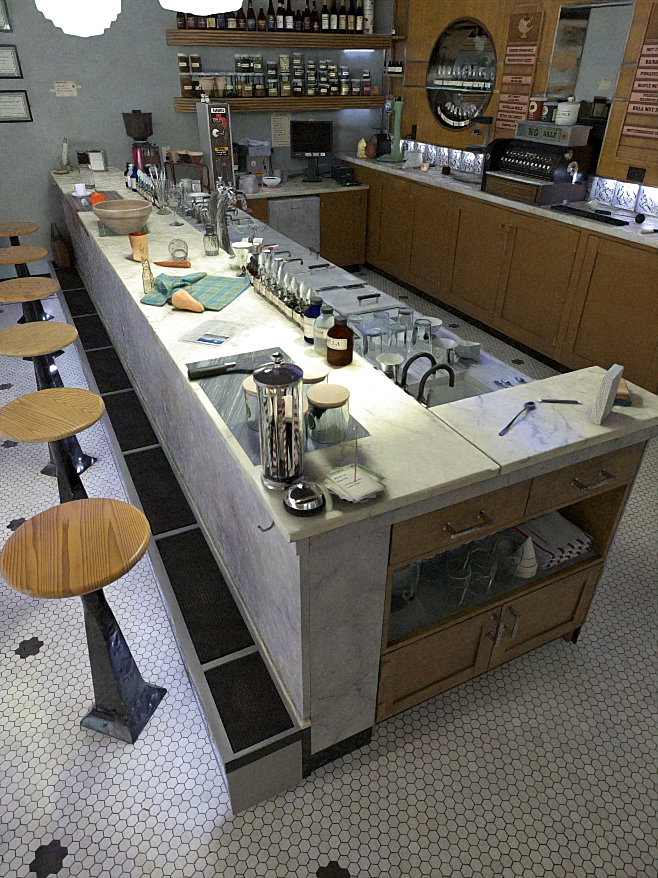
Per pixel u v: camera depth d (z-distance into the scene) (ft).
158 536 7.030
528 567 5.730
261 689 5.334
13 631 6.883
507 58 13.342
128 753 5.686
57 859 4.930
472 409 5.008
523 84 13.098
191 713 6.039
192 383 5.366
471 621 5.465
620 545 8.197
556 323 12.215
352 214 17.486
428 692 5.761
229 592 6.317
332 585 4.321
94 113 15.353
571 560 5.987
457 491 4.373
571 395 5.234
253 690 5.327
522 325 13.135
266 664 5.555
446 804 5.320
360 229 17.808
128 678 5.750
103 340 11.894
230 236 11.800
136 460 8.369
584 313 11.559
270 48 16.425
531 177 12.290
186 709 6.076
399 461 4.348
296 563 4.110
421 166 15.707
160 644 6.747
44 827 5.134
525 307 12.927
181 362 5.735
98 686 5.705
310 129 16.988
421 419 4.861
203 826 5.151
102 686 5.682
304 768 5.414
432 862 4.934
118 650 5.546
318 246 17.350
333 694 5.030
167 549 6.851
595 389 5.334
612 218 10.853
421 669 5.537
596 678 6.422
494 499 4.695
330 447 4.498
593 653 6.694
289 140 17.837
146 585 7.501
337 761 5.638
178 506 7.504
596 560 5.996
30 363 12.911
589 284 11.295
